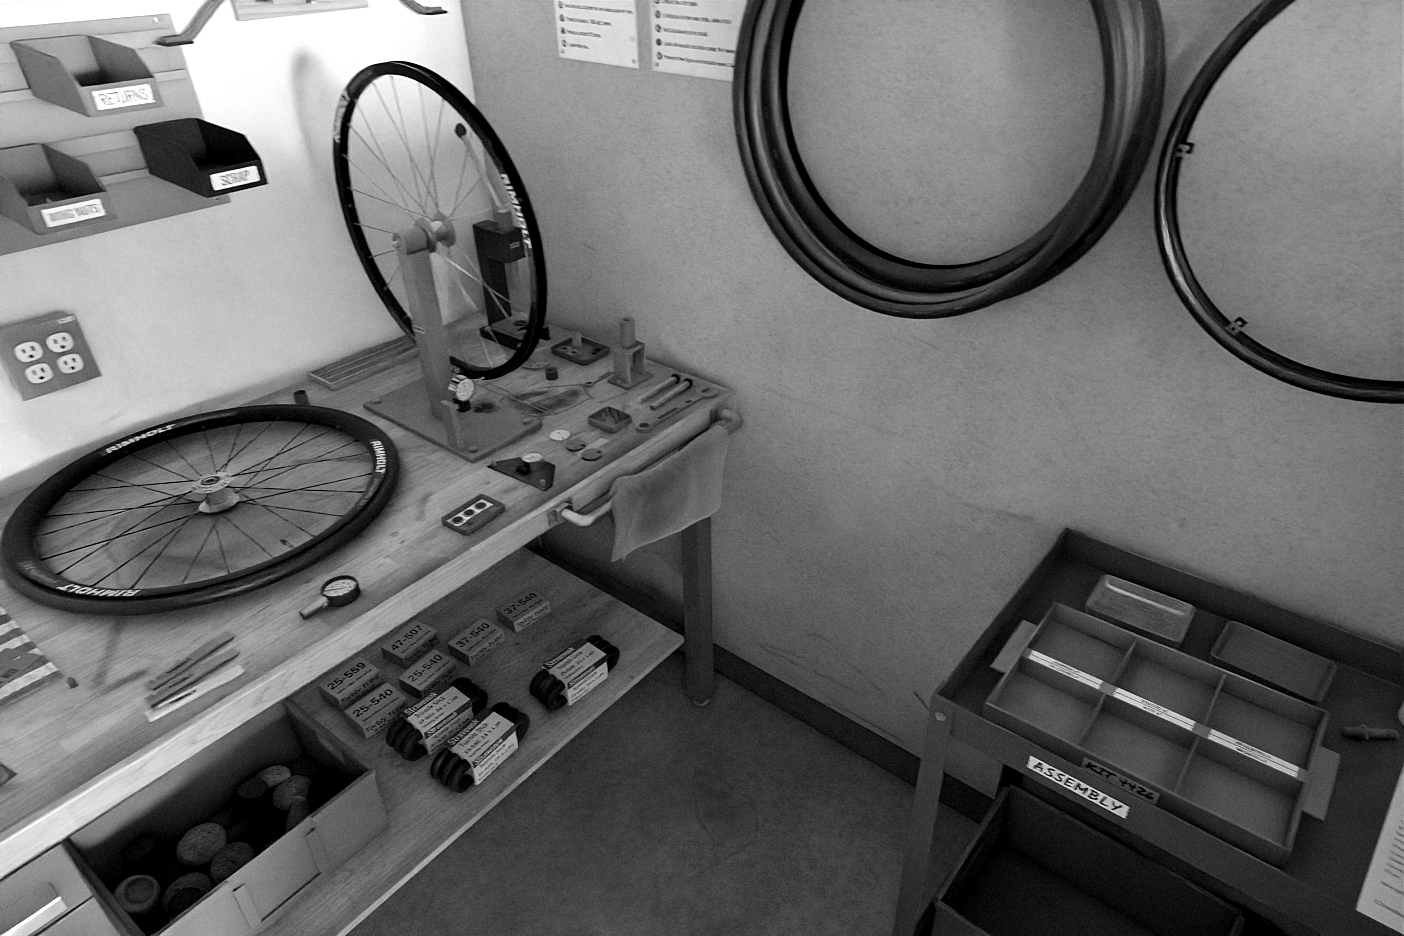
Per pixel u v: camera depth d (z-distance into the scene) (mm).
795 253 1486
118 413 1695
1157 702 1284
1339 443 1253
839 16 1431
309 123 1787
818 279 1480
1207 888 1729
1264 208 1188
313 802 1807
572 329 2194
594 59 1780
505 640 2236
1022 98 1313
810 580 2050
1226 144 1183
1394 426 1205
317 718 2040
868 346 1668
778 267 1719
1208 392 1329
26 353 1511
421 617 2311
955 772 2026
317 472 1641
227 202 1714
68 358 1559
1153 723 1230
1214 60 1080
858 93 1466
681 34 1628
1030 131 1325
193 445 1725
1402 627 1309
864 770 2175
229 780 1830
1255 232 1205
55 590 1331
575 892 1928
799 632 2155
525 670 2150
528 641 2232
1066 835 1724
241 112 1686
